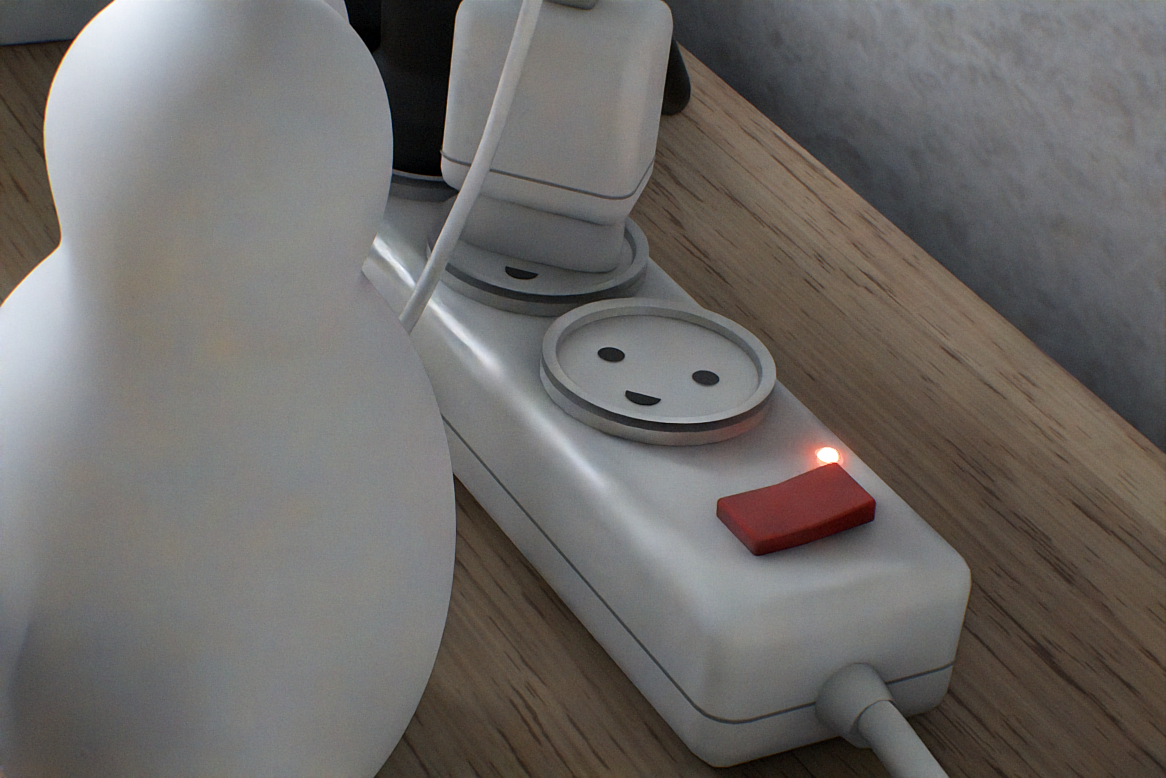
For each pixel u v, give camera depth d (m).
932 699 0.546
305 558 0.465
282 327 0.448
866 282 0.695
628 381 0.567
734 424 0.558
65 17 0.749
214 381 0.456
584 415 0.557
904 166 0.749
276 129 0.433
